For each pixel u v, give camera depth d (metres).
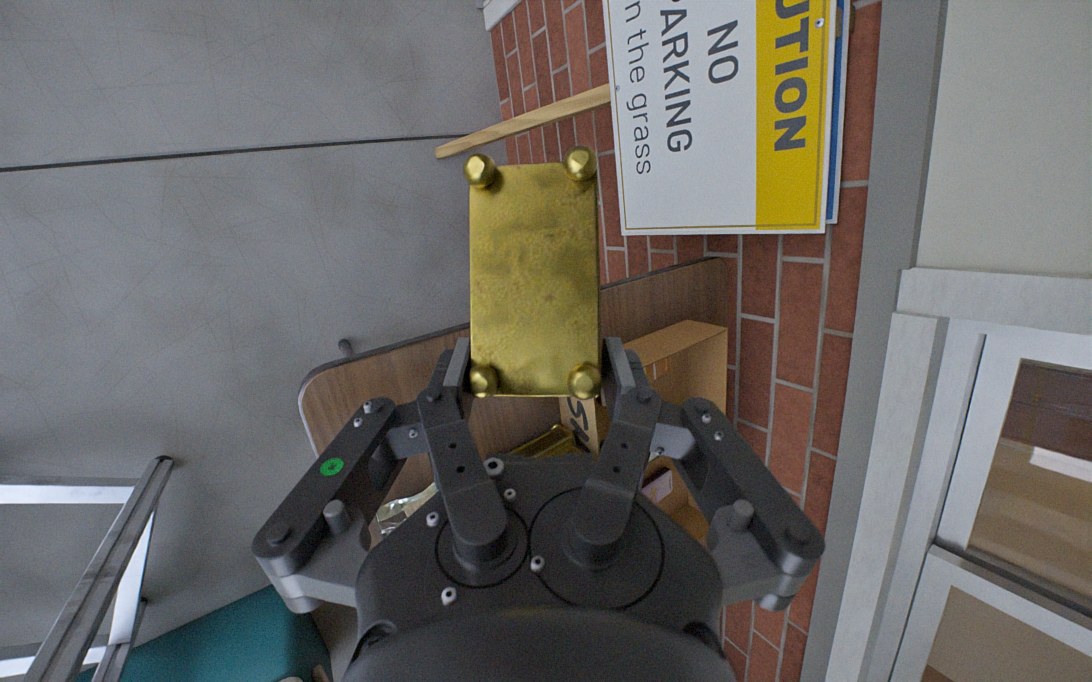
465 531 0.087
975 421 0.510
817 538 0.092
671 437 0.136
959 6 0.374
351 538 0.100
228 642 0.894
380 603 0.081
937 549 0.566
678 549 0.092
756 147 0.505
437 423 0.127
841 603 0.627
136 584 0.775
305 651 0.930
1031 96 0.354
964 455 0.528
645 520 0.099
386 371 0.381
